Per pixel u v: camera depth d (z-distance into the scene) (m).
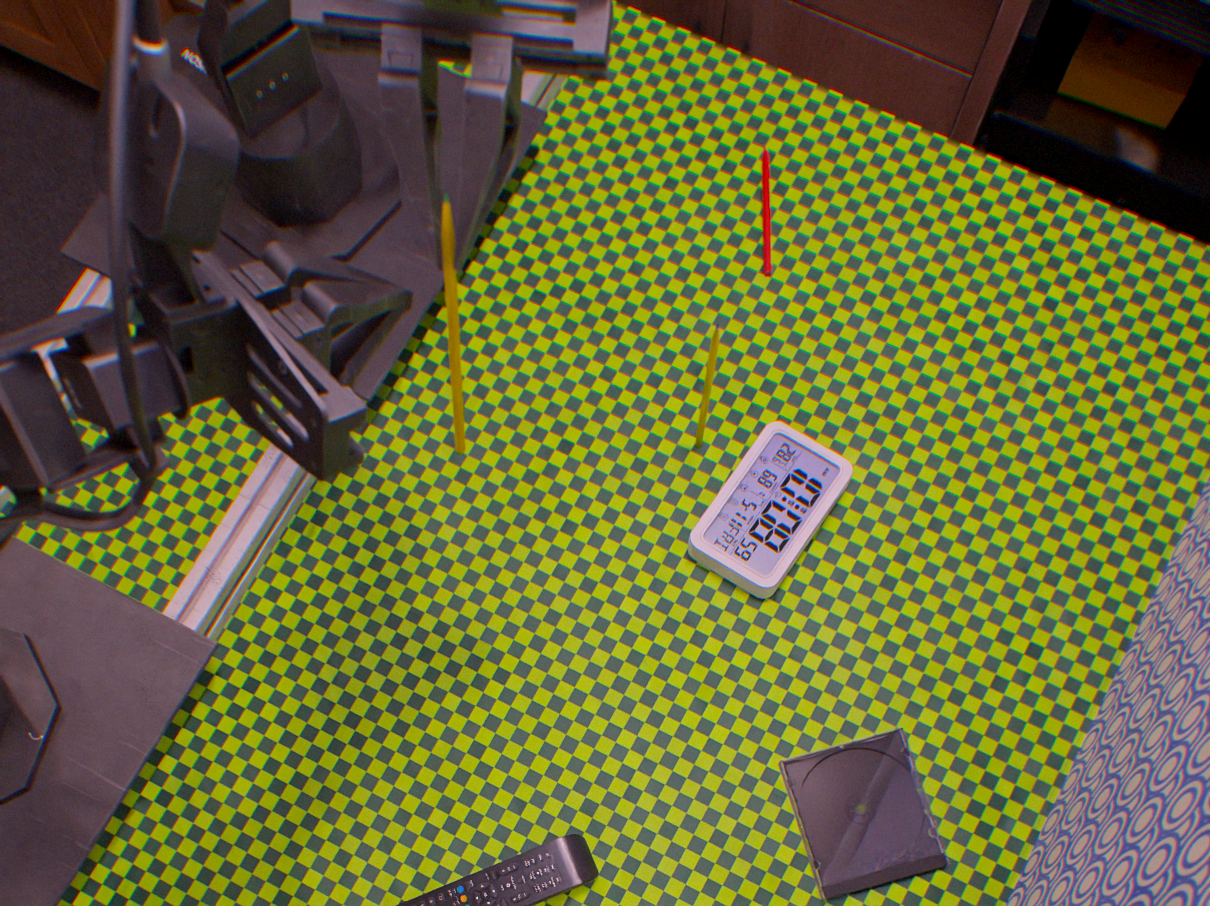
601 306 0.978
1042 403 0.944
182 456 0.965
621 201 0.997
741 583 0.911
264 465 0.916
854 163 0.996
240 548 0.902
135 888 0.893
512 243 0.993
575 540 0.936
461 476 0.951
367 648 0.924
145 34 0.316
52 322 0.394
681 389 0.959
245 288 0.433
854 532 0.928
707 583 0.924
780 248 0.982
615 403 0.959
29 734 0.862
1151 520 0.920
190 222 0.352
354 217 0.940
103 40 1.665
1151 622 0.873
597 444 0.952
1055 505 0.926
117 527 0.451
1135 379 0.945
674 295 0.977
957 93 1.166
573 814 0.891
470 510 0.945
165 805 0.905
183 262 0.372
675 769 0.895
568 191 1.001
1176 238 0.969
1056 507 0.926
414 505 0.948
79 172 1.882
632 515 0.938
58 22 1.670
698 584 0.924
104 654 0.882
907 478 0.936
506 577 0.932
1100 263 0.967
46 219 1.866
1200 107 1.134
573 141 1.011
